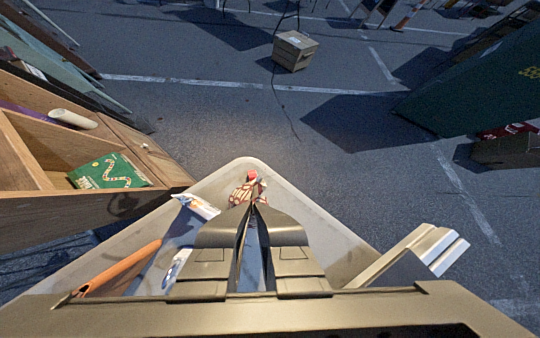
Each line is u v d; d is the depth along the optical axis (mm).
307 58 1471
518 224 1004
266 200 190
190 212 234
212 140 1105
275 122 1238
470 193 1083
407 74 1756
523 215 1038
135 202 442
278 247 53
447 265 196
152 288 189
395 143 1244
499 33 1615
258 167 280
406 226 934
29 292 179
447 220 975
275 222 64
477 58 1007
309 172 1051
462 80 949
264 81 1472
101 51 1472
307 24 2149
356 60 1804
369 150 1187
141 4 1999
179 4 2096
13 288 661
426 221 960
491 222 994
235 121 1207
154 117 1157
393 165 1139
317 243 229
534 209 1067
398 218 953
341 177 1054
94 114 647
